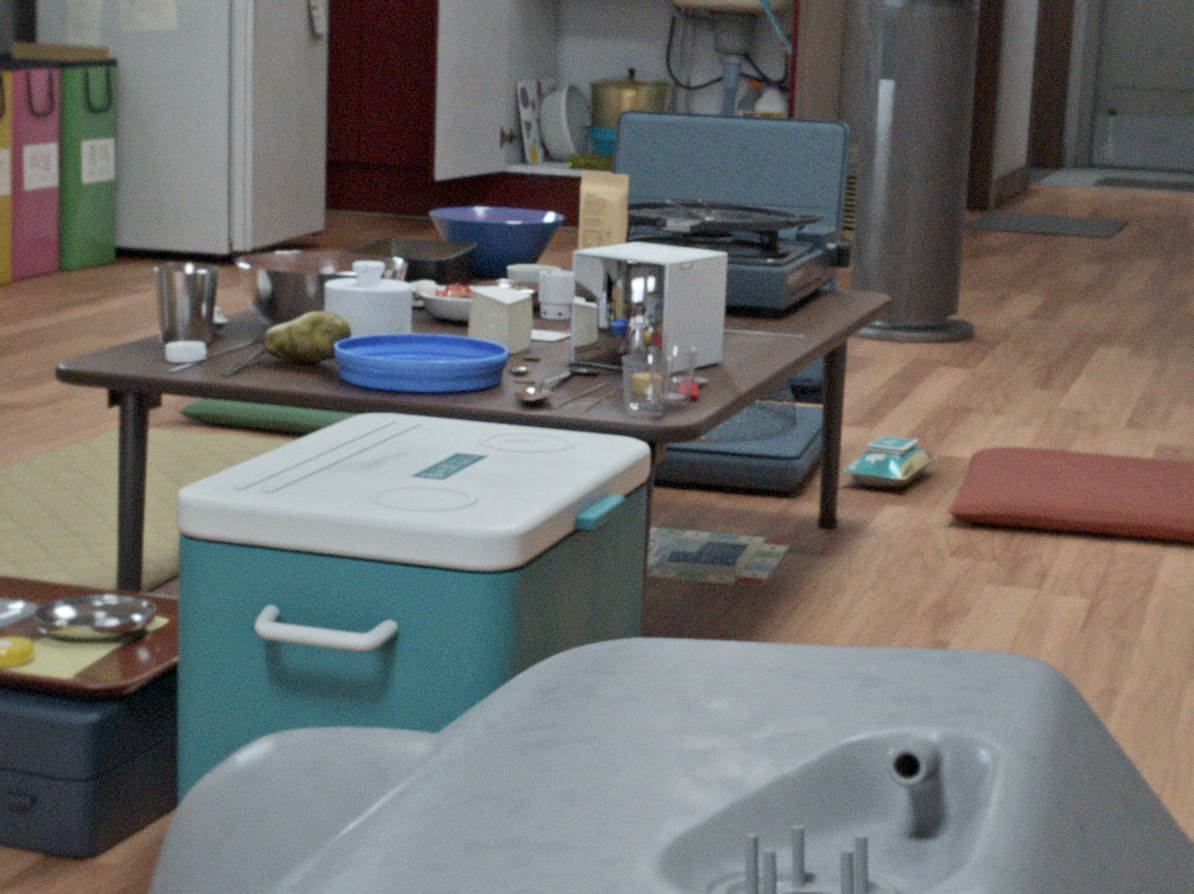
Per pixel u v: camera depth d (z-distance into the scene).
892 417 4.113
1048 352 4.925
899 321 5.041
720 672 1.339
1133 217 7.999
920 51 4.900
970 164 8.009
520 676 1.436
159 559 2.933
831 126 3.820
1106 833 1.170
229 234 5.778
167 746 2.055
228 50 5.678
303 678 1.815
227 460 3.529
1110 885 1.119
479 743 1.271
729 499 3.413
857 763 1.189
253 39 5.662
